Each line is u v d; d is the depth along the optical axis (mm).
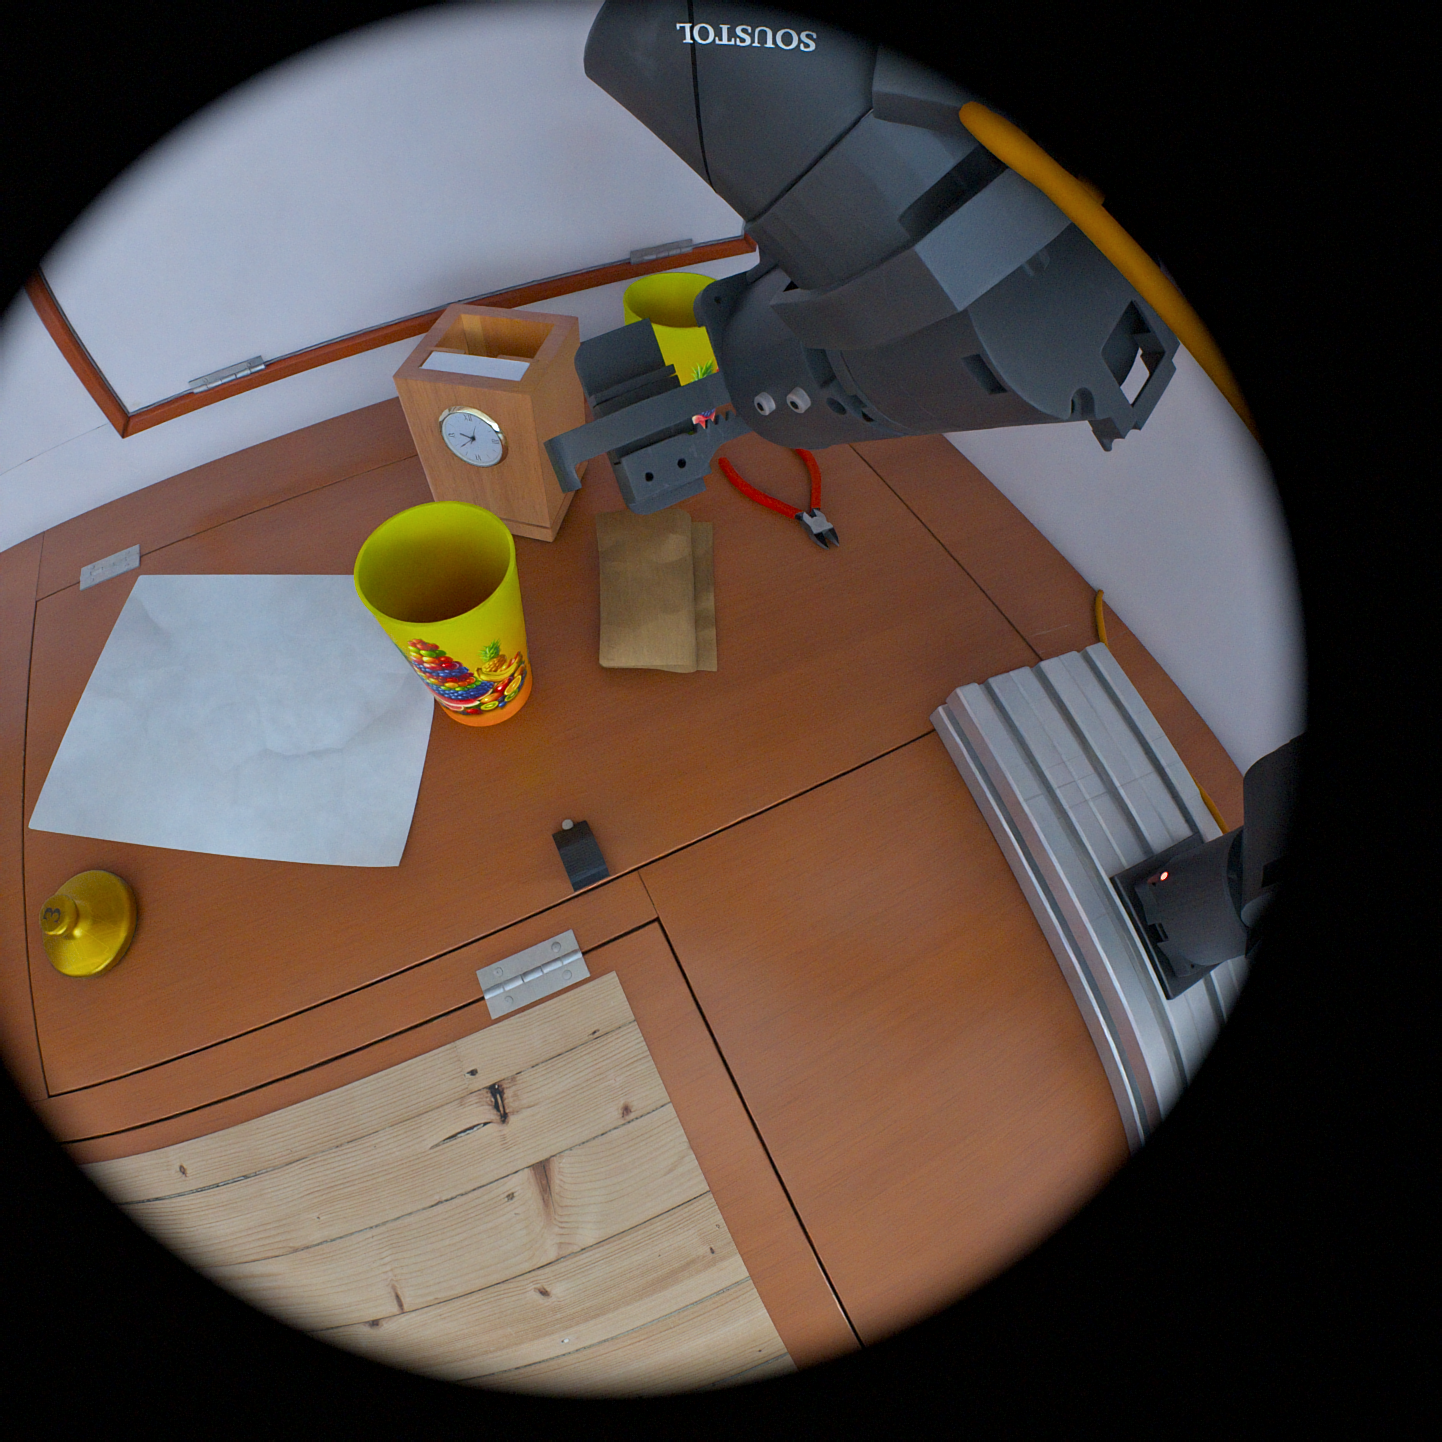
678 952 326
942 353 102
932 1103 284
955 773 368
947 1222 256
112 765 389
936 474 493
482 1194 272
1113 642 410
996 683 352
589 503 487
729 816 361
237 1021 313
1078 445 402
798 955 323
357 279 461
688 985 328
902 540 459
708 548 458
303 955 330
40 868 355
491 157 424
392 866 353
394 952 330
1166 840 301
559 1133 285
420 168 412
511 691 371
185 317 426
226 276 416
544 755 384
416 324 507
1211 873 238
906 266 87
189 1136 283
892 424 137
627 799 368
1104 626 410
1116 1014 270
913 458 503
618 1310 246
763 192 94
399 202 426
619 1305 247
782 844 352
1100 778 328
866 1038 301
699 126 88
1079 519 425
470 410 373
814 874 343
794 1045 302
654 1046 304
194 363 457
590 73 92
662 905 338
